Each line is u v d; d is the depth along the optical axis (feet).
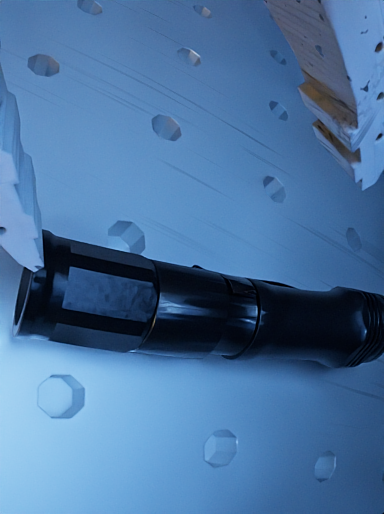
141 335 0.280
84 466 0.276
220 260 0.416
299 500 0.278
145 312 0.281
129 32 0.582
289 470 0.298
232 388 0.341
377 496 0.279
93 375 0.323
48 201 0.401
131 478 0.277
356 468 0.304
